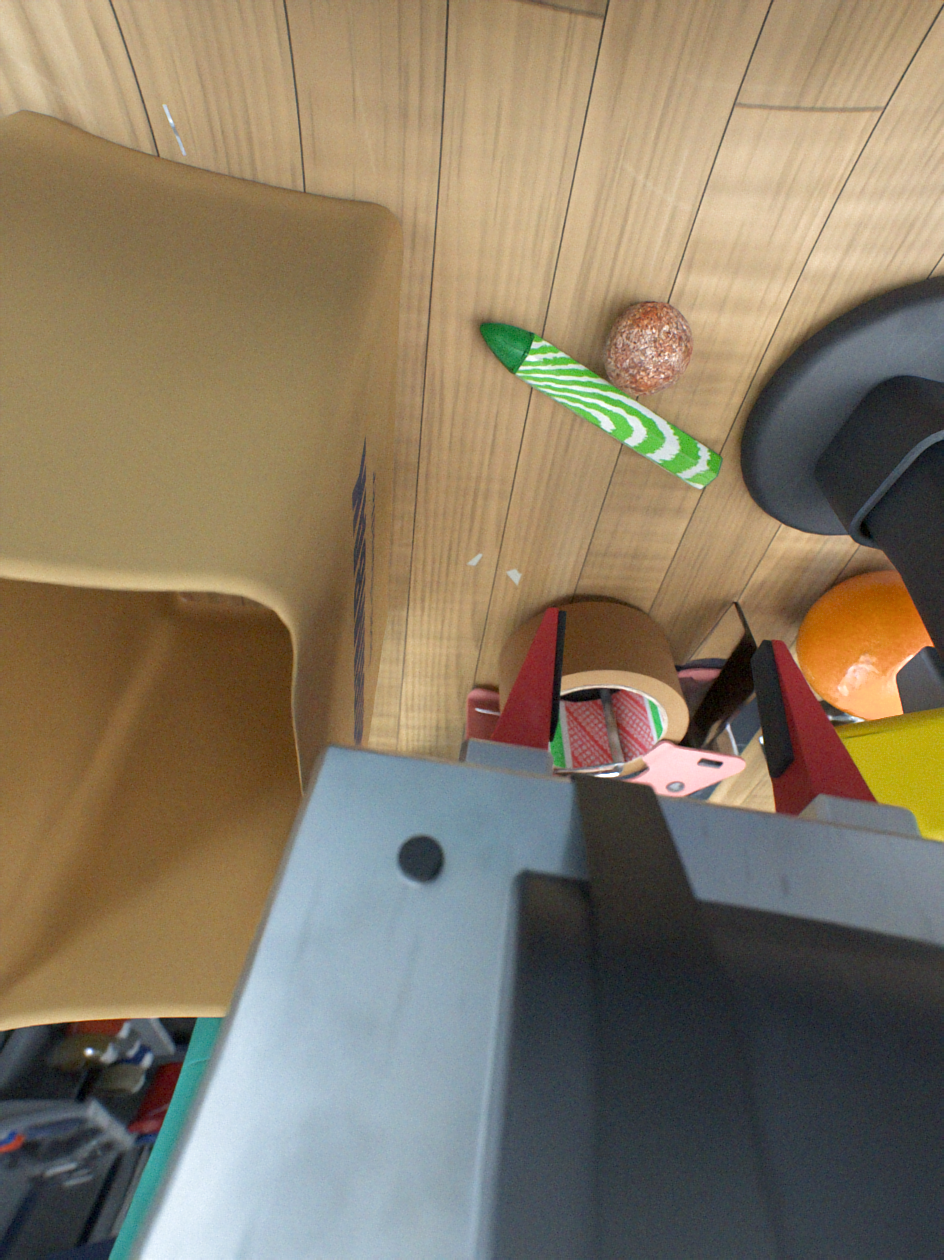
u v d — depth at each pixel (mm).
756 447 284
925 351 253
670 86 214
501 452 301
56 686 251
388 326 226
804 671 343
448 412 288
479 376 277
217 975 242
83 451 112
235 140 223
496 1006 77
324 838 89
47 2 211
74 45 214
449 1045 75
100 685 285
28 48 216
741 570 352
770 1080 56
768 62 213
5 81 221
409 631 384
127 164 215
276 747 310
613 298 255
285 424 125
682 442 284
